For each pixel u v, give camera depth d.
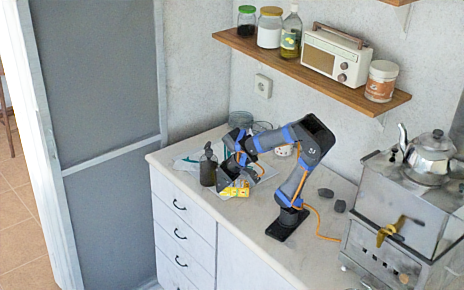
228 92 2.367
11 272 2.644
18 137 3.688
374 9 1.611
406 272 1.350
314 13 1.808
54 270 2.510
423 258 1.303
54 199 2.156
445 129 1.565
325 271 1.565
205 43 2.135
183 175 1.940
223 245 1.834
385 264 1.484
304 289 1.512
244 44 1.902
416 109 1.620
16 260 2.713
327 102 1.911
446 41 1.463
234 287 1.882
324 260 1.603
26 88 1.848
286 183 1.620
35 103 1.876
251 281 1.767
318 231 1.711
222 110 2.397
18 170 3.364
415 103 1.615
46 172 2.072
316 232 1.678
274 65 1.767
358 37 1.697
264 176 1.948
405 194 1.277
